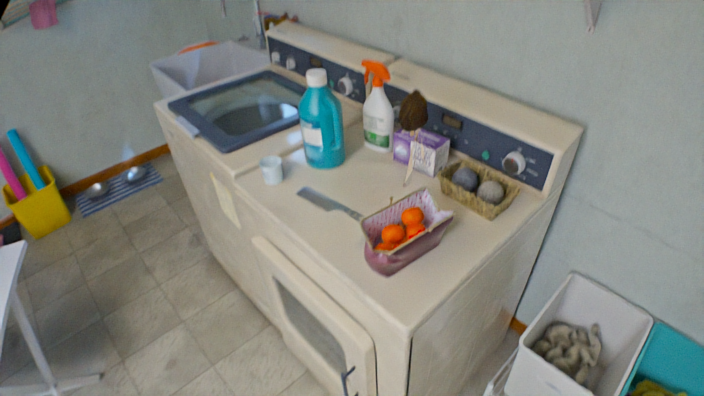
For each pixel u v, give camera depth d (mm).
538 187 1046
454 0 1202
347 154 1187
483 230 948
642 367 1303
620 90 988
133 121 2519
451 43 1290
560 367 1233
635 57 922
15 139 1876
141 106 2514
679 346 1166
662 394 1174
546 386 1139
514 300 1427
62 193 2343
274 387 1531
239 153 1173
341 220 959
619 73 969
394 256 754
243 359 1616
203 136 1215
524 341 1179
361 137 1268
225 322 1749
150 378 1516
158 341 1650
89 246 2059
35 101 1991
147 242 2107
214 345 1657
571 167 1201
